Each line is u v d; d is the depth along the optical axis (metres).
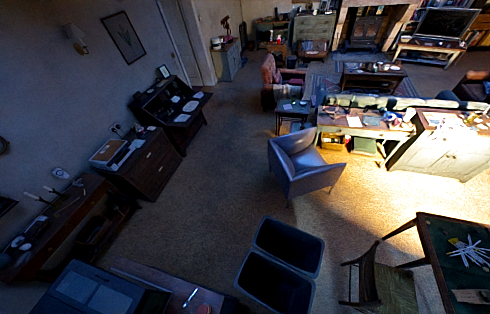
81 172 2.101
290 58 4.771
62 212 1.764
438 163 2.257
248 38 6.290
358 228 2.141
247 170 2.861
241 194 2.592
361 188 2.470
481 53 4.520
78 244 2.185
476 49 4.678
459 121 1.961
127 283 1.032
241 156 3.066
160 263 2.105
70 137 1.947
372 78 3.621
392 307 1.342
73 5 1.800
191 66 4.455
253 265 1.573
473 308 1.112
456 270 1.239
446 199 2.261
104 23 2.069
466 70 4.092
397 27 4.495
